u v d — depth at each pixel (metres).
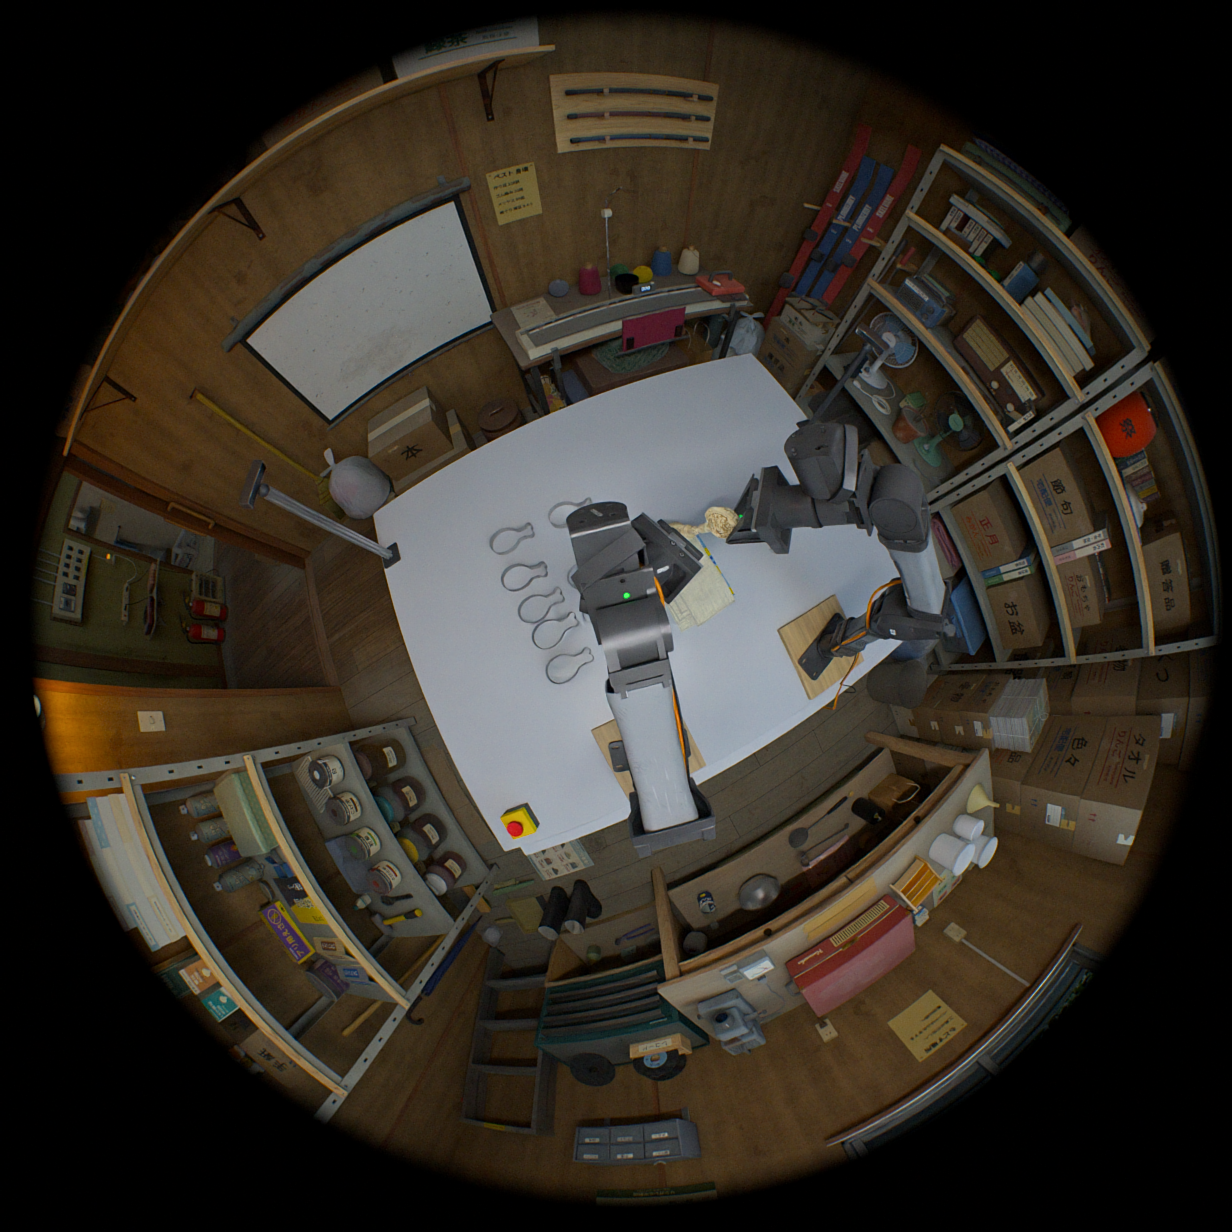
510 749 0.776
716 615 0.827
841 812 1.202
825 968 0.480
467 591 0.835
